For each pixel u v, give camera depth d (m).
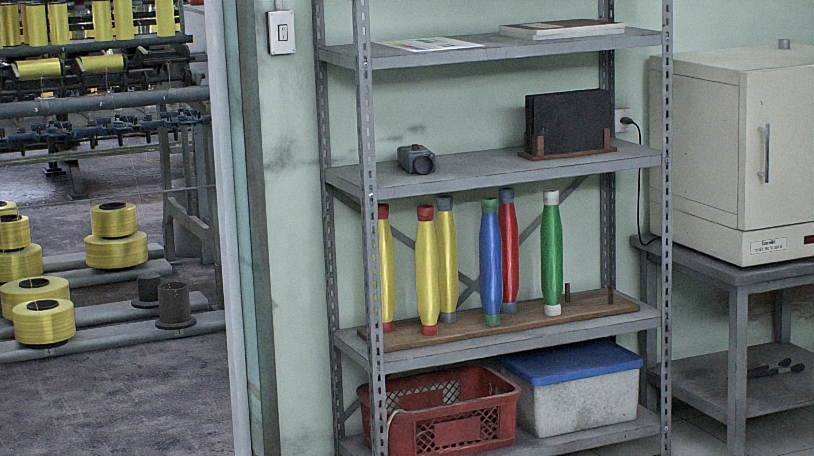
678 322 4.803
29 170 9.617
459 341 4.165
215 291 6.515
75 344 5.695
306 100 4.149
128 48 6.414
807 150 4.168
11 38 6.120
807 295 4.992
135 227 6.756
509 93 4.395
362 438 4.381
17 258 6.496
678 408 4.865
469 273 4.463
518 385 4.385
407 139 4.295
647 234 4.659
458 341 4.165
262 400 4.266
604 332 4.265
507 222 4.290
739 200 4.141
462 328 4.225
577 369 4.318
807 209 4.210
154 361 5.565
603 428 4.387
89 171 9.498
